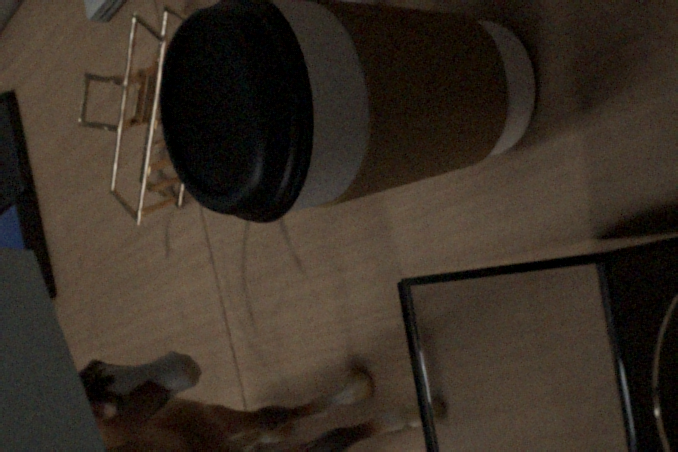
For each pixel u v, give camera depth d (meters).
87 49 0.673
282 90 0.308
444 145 0.348
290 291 0.517
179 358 0.367
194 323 0.603
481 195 0.402
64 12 0.696
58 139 0.731
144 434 0.387
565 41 0.359
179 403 0.415
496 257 0.399
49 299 0.149
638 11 0.333
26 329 0.144
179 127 0.347
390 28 0.336
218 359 0.585
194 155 0.342
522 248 0.388
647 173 0.339
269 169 0.313
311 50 0.314
